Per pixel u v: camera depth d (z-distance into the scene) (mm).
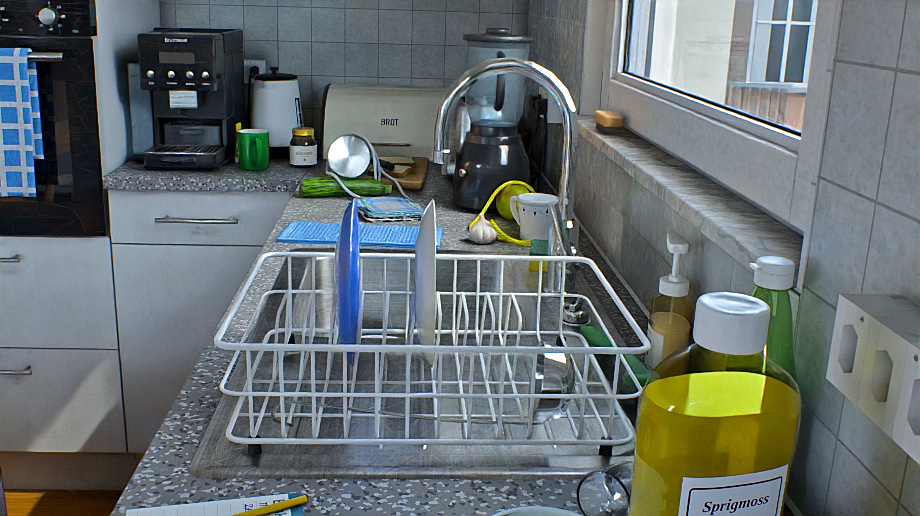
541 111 2002
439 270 1587
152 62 2182
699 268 1100
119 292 2281
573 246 1337
